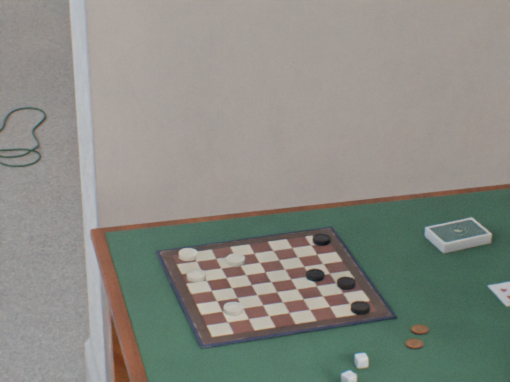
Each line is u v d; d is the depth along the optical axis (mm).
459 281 2280
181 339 2131
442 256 2351
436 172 2890
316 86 2746
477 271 2308
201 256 2346
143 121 2697
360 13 2701
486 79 2823
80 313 3528
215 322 2167
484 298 2234
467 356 2090
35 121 4547
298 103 2753
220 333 2140
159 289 2259
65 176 4199
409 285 2269
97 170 2719
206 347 2109
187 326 2163
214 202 2806
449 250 2362
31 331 3456
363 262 2334
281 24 2674
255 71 2704
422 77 2789
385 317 2179
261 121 2752
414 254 2357
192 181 2775
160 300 2230
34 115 4588
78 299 3587
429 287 2264
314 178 2833
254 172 2797
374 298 2228
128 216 2777
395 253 2360
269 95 2732
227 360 2082
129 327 2163
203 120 2724
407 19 2728
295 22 2679
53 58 5022
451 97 2823
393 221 2459
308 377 2043
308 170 2822
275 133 2770
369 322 2171
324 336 2138
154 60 2648
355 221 2459
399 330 2153
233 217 2475
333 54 2725
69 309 3545
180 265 2320
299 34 2691
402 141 2841
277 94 2735
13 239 3862
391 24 2725
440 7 2732
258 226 2444
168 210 2791
